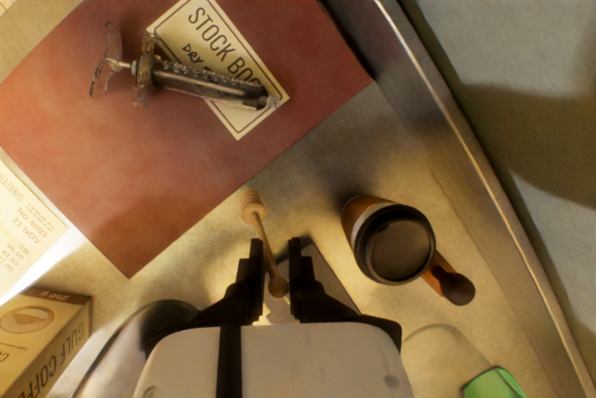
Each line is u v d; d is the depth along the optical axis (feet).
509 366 1.399
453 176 0.974
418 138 1.019
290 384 0.342
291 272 0.560
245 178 0.966
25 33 0.843
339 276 1.166
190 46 0.857
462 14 0.631
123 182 0.920
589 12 0.402
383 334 0.421
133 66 0.795
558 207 0.771
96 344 1.105
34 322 0.862
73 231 1.001
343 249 1.143
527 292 1.037
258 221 0.780
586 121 0.534
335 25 0.962
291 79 0.916
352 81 0.940
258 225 0.766
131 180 0.922
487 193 0.847
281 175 1.051
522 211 0.944
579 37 0.443
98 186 0.912
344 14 0.869
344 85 0.939
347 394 0.335
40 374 0.767
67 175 0.892
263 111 0.926
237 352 0.378
